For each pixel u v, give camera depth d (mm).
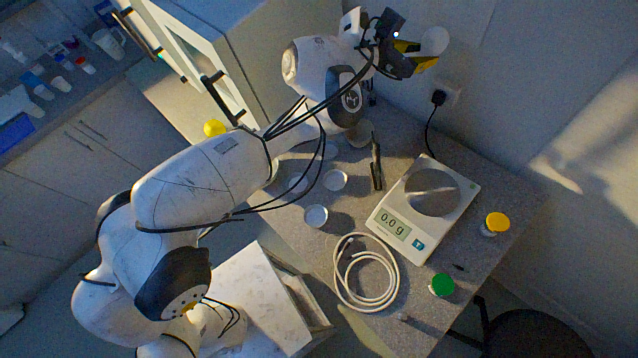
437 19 717
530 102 699
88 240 2008
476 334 1426
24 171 1433
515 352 930
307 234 874
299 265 1741
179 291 367
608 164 668
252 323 924
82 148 1561
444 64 804
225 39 640
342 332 1538
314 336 914
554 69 607
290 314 916
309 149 1014
